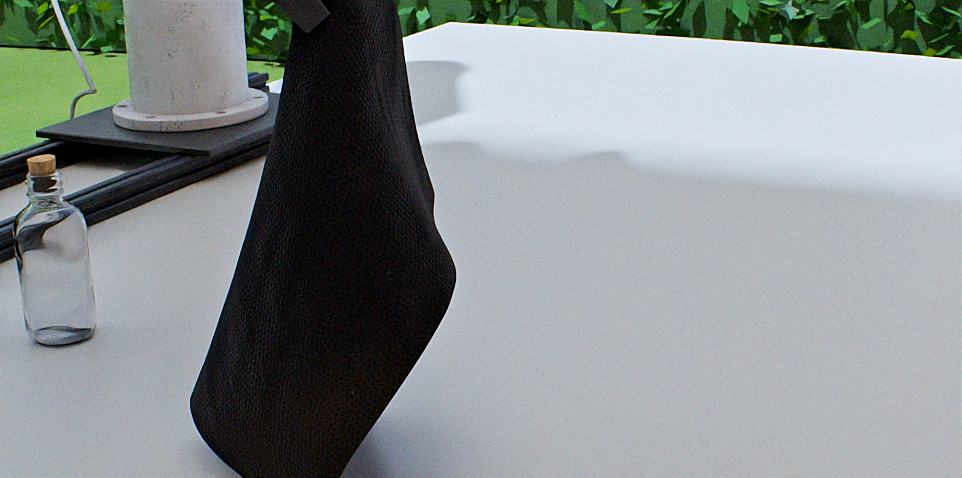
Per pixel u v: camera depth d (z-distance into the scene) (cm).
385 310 59.1
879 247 91.6
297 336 59.5
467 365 75.7
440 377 74.3
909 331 78.1
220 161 112.5
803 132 119.8
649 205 101.4
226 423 62.4
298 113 60.3
